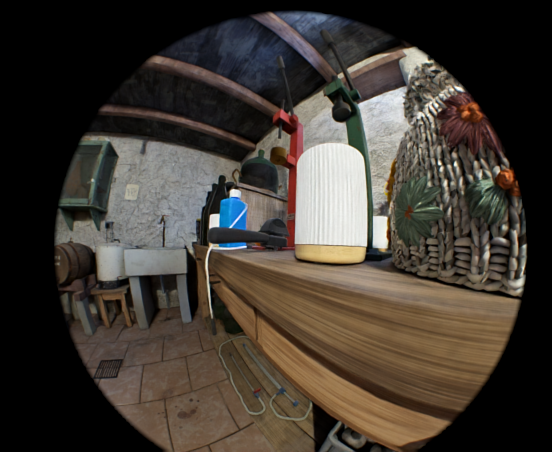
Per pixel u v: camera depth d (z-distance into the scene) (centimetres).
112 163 68.5
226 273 16.8
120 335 59.2
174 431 19.8
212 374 61.9
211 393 48.3
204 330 106.3
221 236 17.0
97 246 56.6
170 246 133.7
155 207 117.5
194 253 155.1
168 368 54.5
